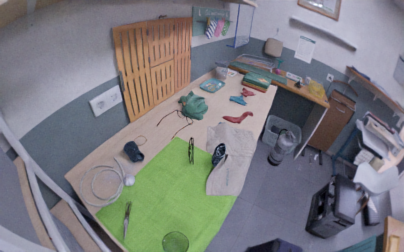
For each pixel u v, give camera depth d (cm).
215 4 95.0
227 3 107.9
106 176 58.7
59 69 36.5
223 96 111.6
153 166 65.0
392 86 69.8
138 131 80.7
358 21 72.7
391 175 60.2
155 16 61.0
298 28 128.4
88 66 46.2
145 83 73.7
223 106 101.9
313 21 112.3
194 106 88.5
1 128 19.5
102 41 46.4
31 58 25.6
